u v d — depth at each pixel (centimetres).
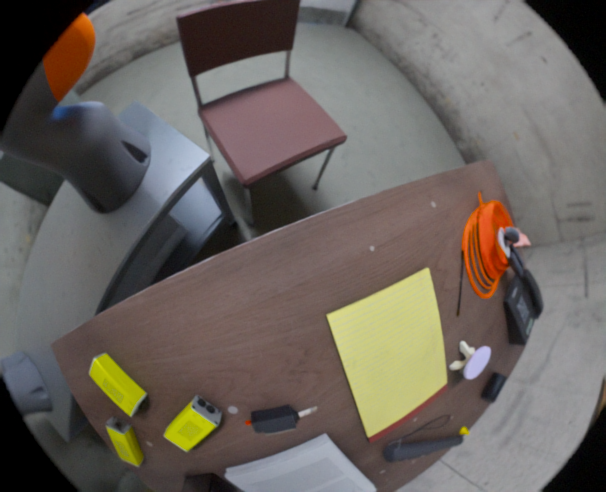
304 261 28.9
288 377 26.2
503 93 76.7
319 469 22.3
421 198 35.8
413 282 32.0
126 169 29.2
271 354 26.2
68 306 25.4
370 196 32.8
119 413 17.3
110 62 65.2
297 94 62.0
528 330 35.8
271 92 59.7
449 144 151.0
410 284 31.8
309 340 27.6
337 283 29.6
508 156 105.9
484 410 36.6
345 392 27.8
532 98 54.1
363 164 119.9
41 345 17.7
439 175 38.5
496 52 54.1
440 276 34.7
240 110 56.0
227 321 25.4
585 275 37.6
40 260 22.2
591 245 41.5
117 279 33.4
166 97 94.0
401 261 32.7
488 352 30.0
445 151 146.7
